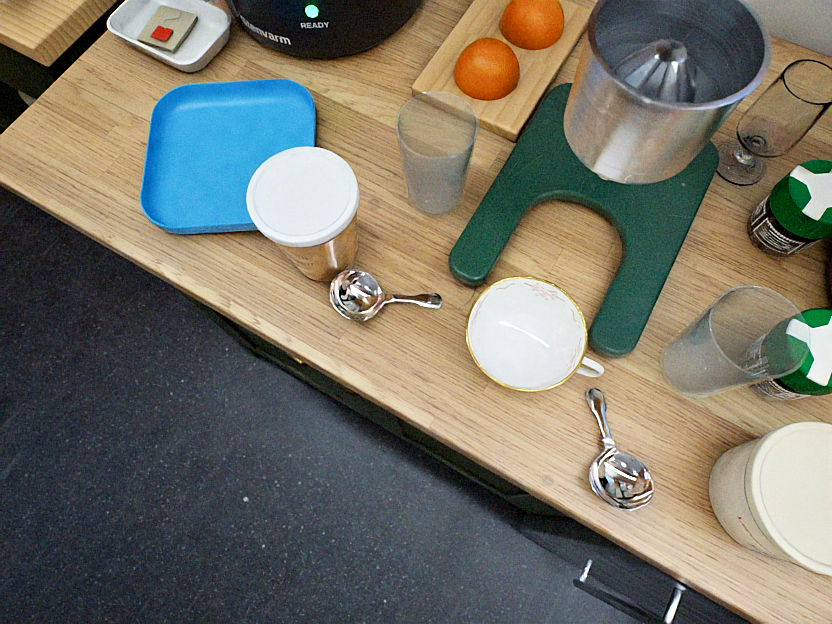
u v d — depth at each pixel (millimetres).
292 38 575
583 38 620
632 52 330
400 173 560
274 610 1219
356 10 550
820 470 378
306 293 514
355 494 1303
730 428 465
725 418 468
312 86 601
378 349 494
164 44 609
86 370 1420
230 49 621
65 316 1473
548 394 477
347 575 1242
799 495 373
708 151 538
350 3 541
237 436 1355
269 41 592
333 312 507
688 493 447
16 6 649
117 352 1436
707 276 515
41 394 1399
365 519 1283
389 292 513
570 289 512
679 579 450
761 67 284
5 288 1505
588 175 530
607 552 619
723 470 428
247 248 531
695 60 343
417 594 1227
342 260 481
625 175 339
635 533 437
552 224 536
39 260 1534
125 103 596
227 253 530
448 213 542
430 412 473
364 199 549
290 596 1228
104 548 1268
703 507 443
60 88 604
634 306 482
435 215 542
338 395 1164
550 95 565
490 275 518
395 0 570
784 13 592
